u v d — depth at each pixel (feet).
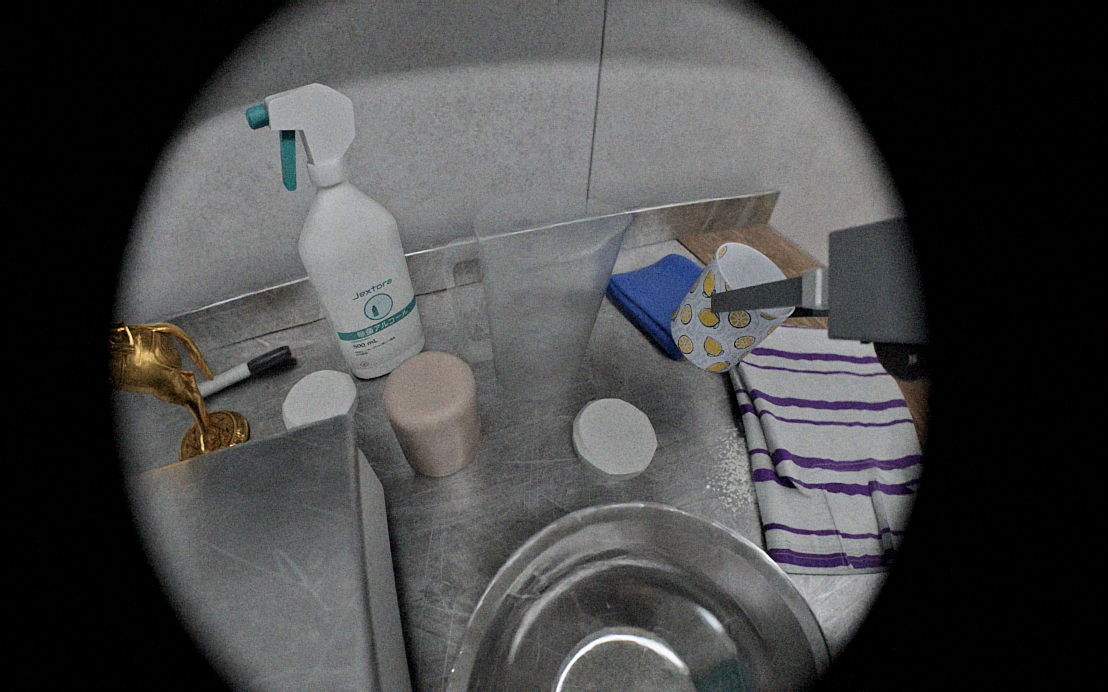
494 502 1.041
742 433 1.178
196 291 1.432
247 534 0.607
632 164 1.791
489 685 0.648
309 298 1.484
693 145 1.825
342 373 1.292
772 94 1.746
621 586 0.824
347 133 0.890
